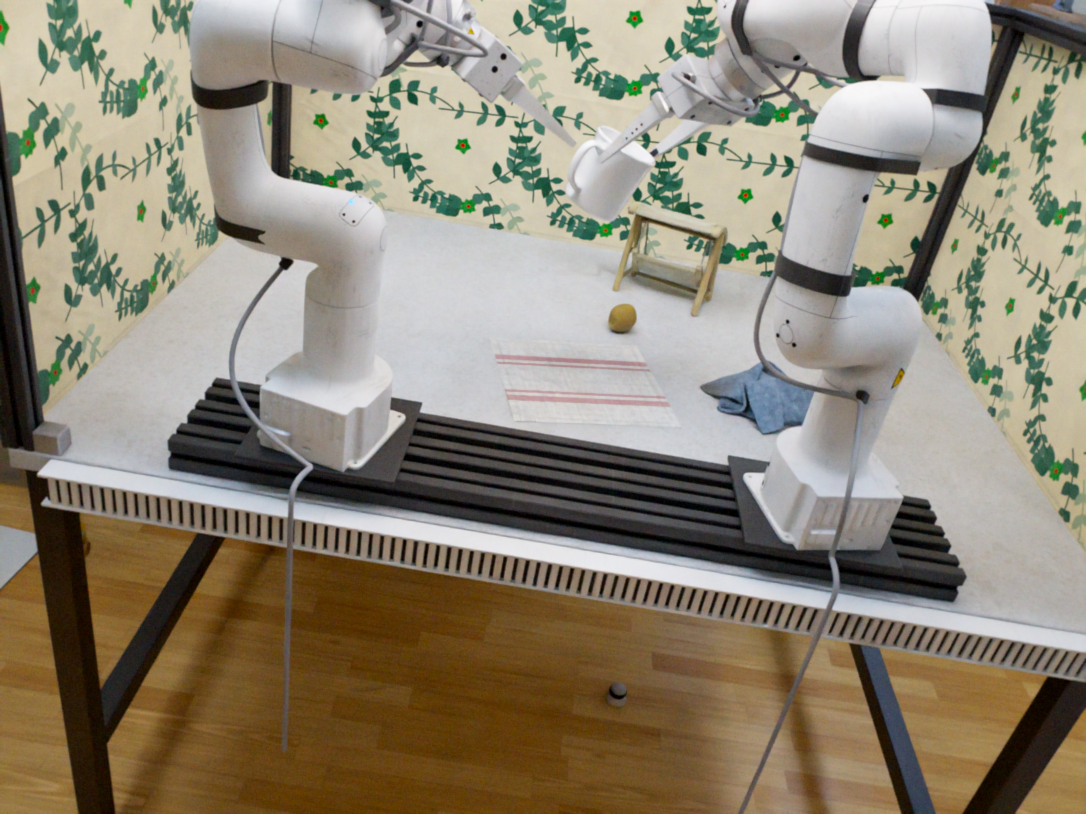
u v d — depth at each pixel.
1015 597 1.088
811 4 0.914
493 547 1.024
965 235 1.695
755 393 1.345
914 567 1.040
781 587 1.042
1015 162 1.554
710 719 1.810
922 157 0.858
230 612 1.856
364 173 1.836
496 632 1.923
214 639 1.789
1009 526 1.219
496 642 1.899
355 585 1.977
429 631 1.896
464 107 1.757
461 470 1.065
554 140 1.776
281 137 1.782
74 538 1.132
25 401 1.001
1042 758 1.172
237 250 1.591
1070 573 1.147
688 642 1.985
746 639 2.021
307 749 1.610
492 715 1.737
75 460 1.037
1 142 0.877
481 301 1.566
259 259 1.573
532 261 1.757
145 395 1.168
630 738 1.740
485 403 1.281
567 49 1.692
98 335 1.208
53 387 1.114
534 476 1.082
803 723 1.838
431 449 1.102
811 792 1.697
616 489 1.083
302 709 1.681
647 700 1.827
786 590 1.039
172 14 1.261
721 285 1.802
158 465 1.051
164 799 1.488
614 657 1.914
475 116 1.764
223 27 0.792
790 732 1.813
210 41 0.801
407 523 1.037
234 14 0.788
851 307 0.907
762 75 1.052
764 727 1.814
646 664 1.911
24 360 0.983
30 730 1.556
